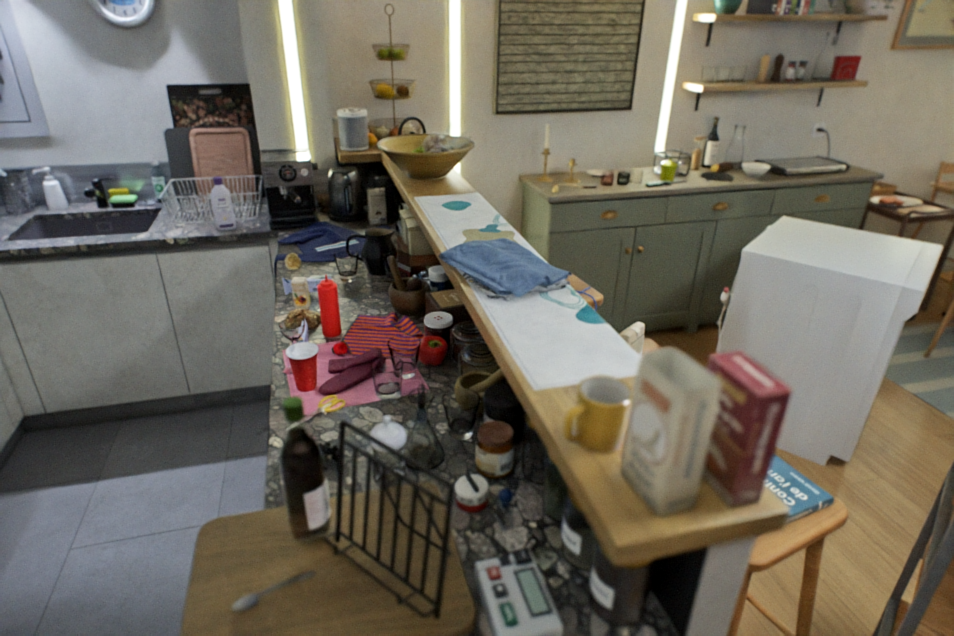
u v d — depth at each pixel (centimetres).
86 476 257.8
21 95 271.0
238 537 110.6
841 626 199.7
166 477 257.5
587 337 126.7
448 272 162.9
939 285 445.4
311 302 202.2
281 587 101.3
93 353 269.8
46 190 281.8
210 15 275.9
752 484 83.1
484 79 318.6
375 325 187.0
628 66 332.1
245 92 291.5
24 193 278.5
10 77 267.1
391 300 192.7
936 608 151.4
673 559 95.7
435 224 190.7
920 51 378.1
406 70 307.0
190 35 277.3
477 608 100.6
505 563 103.0
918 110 397.2
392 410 149.1
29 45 264.4
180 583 211.1
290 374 162.7
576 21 314.4
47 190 281.7
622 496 85.9
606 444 93.0
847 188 355.3
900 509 246.4
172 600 205.1
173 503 244.3
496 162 340.2
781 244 264.2
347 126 276.6
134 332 270.3
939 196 434.5
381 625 95.3
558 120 338.6
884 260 248.6
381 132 297.1
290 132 279.8
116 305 263.1
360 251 242.0
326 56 295.0
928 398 315.8
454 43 306.7
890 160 409.4
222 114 292.2
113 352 271.9
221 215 260.4
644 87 342.9
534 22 309.3
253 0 253.8
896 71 380.1
